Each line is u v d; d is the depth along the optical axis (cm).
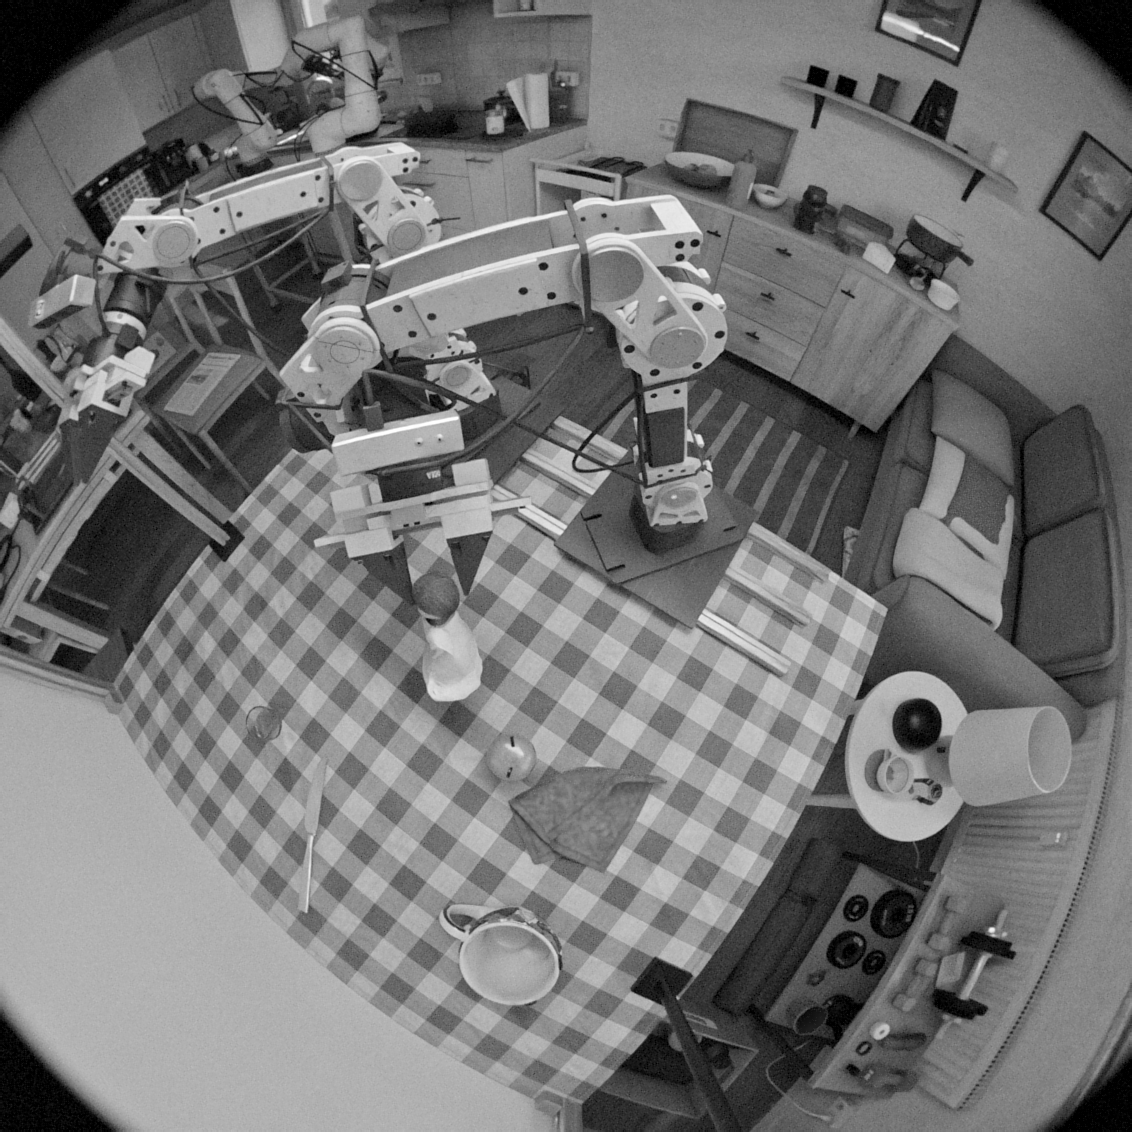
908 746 84.8
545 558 67.7
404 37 122.0
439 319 26.7
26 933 11.4
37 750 29.9
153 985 19.8
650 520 57.9
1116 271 67.9
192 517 57.1
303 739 55.9
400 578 40.2
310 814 51.5
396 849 51.0
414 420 30.1
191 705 56.2
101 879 25.6
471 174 144.8
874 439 187.3
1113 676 68.0
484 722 58.4
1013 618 107.7
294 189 27.2
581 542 66.0
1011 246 95.1
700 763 56.9
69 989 11.1
